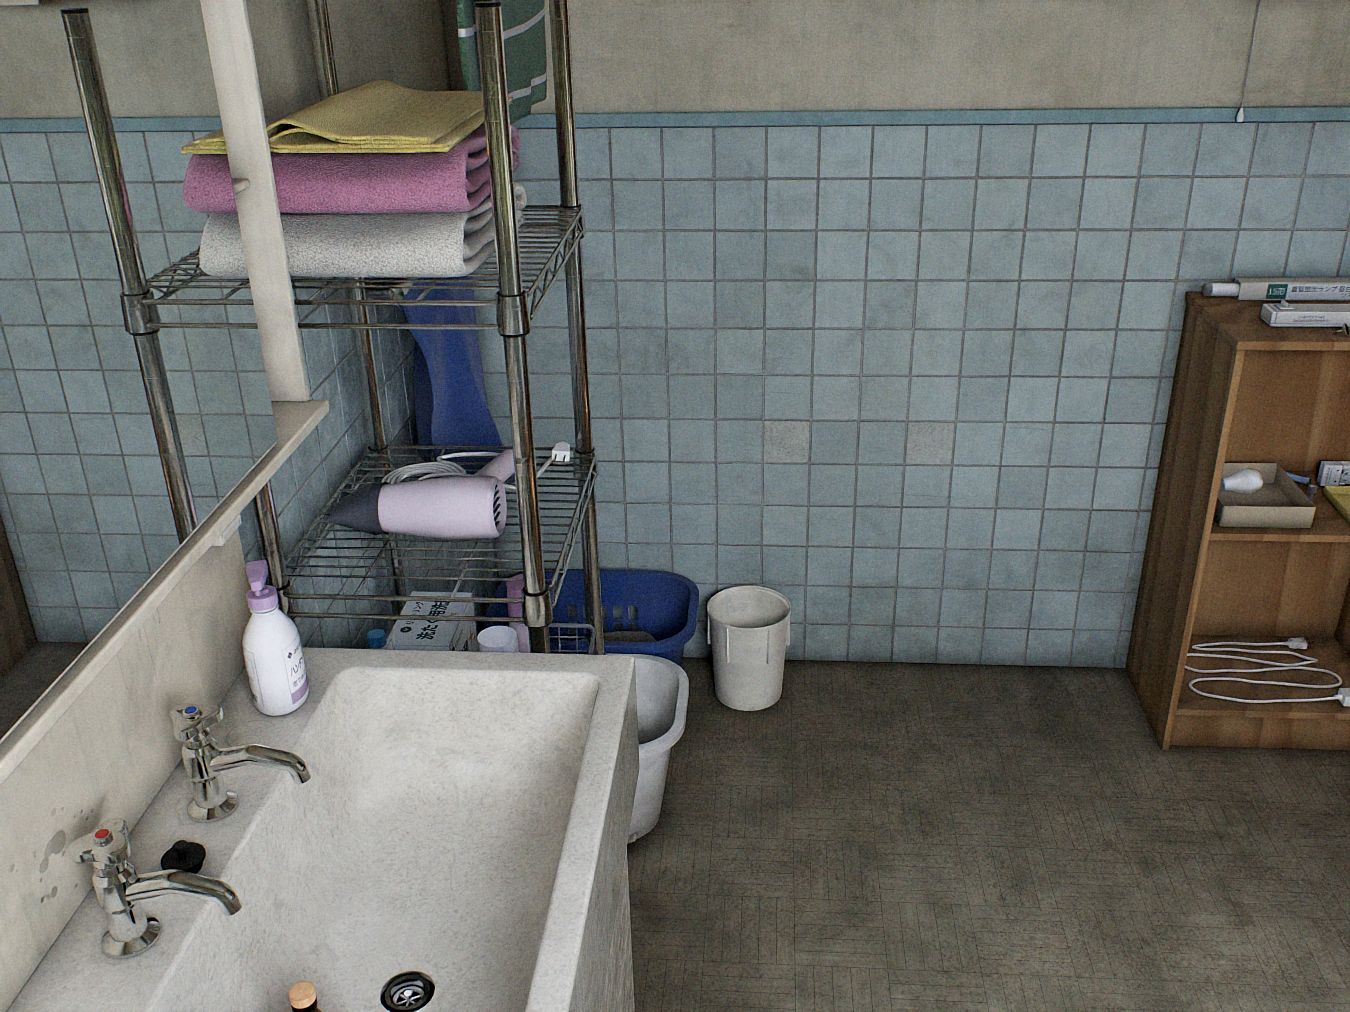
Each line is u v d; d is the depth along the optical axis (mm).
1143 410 2659
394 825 1463
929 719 2781
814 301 2609
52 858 1100
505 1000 1226
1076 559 2828
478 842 1434
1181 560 2552
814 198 2512
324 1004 1227
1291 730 2639
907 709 2816
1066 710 2801
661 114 2456
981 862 2368
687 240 2570
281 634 1385
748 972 2137
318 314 1770
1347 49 2316
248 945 1205
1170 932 2199
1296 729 2637
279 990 1224
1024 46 2356
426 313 2067
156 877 1071
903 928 2221
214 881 1074
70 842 1129
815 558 2878
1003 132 2428
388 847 1429
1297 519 2437
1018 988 2094
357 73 1920
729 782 2597
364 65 1952
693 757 2675
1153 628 2731
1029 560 2838
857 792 2559
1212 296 2486
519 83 1959
